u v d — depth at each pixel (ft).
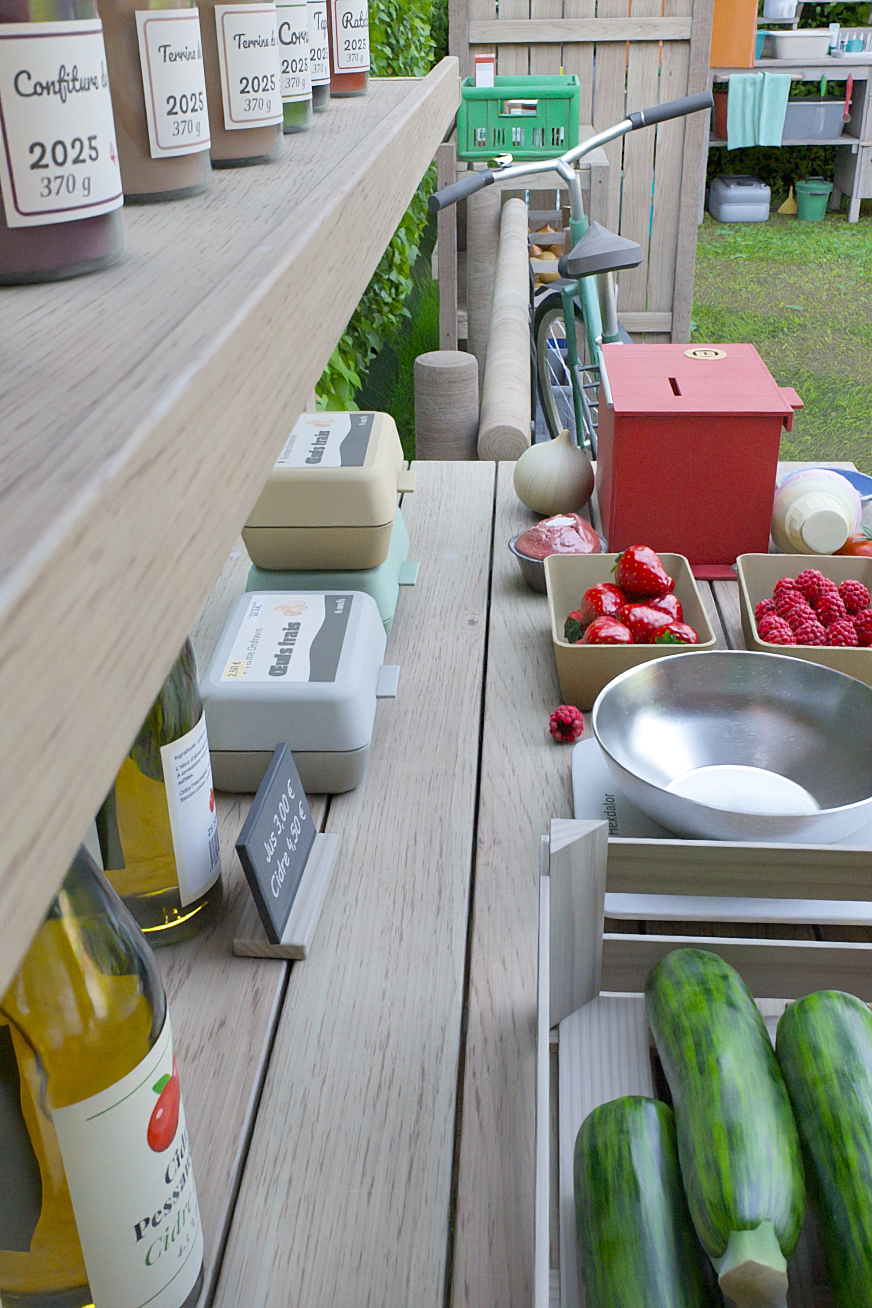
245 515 0.845
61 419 0.830
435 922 2.200
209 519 0.747
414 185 2.130
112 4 1.525
